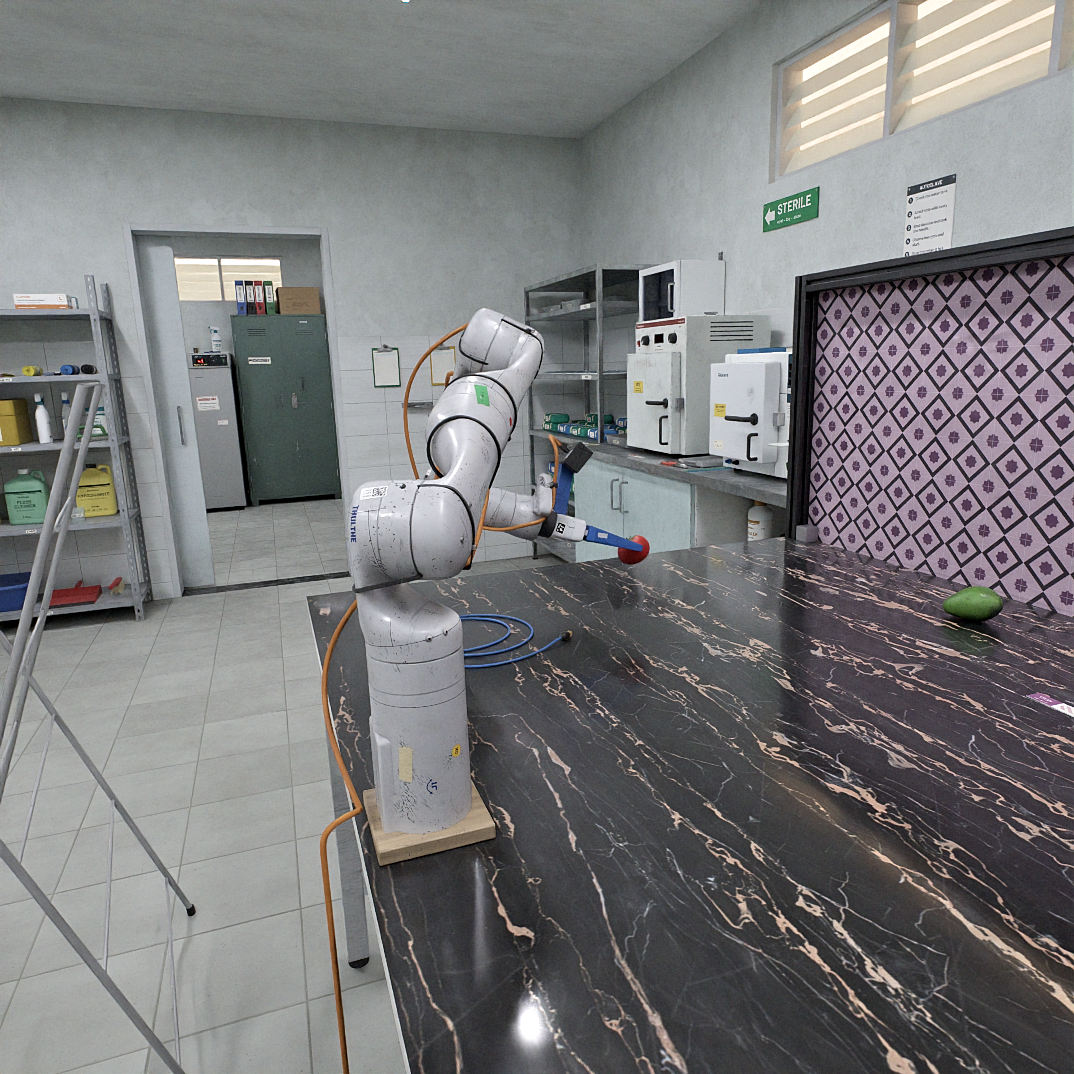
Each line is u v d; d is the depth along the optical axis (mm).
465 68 3635
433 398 4832
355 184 4442
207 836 2180
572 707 1006
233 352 7658
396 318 4665
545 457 5166
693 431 3073
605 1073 486
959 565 1487
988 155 2204
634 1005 537
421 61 3535
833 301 1735
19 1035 1537
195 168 4155
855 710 972
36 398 3855
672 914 624
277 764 2568
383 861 694
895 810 757
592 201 4741
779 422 2411
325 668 823
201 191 4185
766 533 2727
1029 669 1080
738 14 3155
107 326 4144
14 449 3771
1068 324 1241
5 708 1079
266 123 4228
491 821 732
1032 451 1322
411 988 558
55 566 1596
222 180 4209
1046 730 906
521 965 576
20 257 3966
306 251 7706
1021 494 1349
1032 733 900
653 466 2985
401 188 4531
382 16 3073
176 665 3475
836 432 1769
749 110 3206
